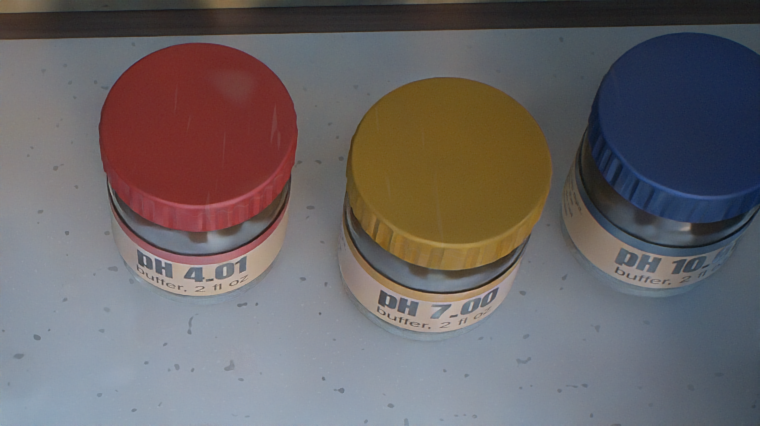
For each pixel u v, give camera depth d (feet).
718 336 1.433
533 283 1.460
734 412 1.403
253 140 1.304
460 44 1.569
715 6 1.583
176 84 1.329
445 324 1.387
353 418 1.412
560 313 1.447
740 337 1.432
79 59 1.577
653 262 1.372
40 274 1.481
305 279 1.470
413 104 1.314
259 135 1.306
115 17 1.602
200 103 1.321
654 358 1.426
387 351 1.437
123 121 1.316
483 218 1.268
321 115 1.541
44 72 1.572
